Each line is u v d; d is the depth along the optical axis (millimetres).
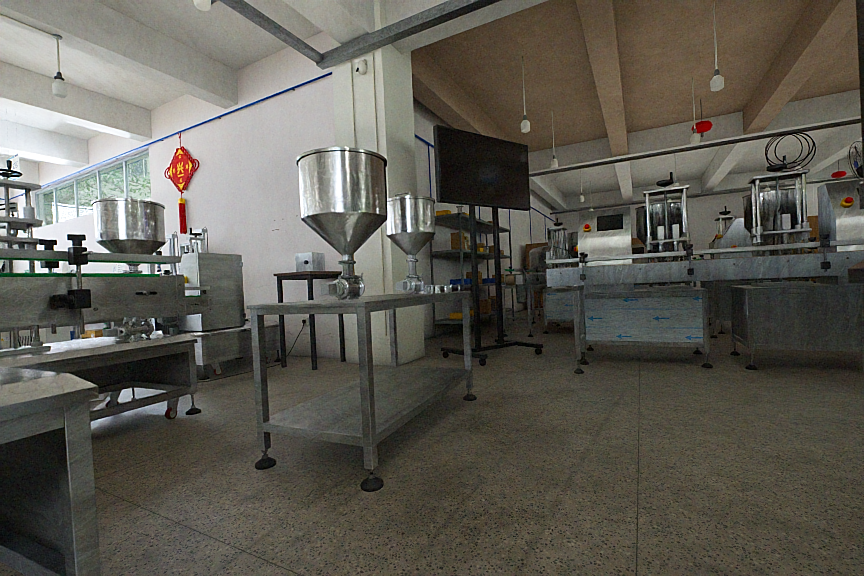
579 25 4423
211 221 5344
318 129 4397
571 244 5610
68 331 4426
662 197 12418
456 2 3258
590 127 7475
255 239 4944
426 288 2293
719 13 4304
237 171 5059
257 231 4922
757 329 3040
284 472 1694
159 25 4086
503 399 2602
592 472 1568
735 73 5640
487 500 1404
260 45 4516
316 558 1139
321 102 4363
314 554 1156
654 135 7643
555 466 1635
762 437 1810
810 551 1063
